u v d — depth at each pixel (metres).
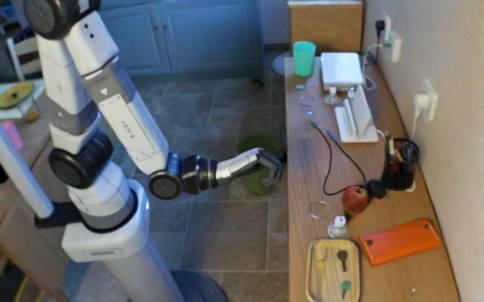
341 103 1.098
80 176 0.740
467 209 0.625
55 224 0.890
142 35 2.560
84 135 0.687
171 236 1.800
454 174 0.686
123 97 0.585
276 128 2.327
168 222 1.866
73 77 0.582
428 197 0.807
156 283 1.097
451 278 0.652
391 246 0.700
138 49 2.643
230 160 0.710
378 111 1.054
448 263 0.677
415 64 0.889
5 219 1.001
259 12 2.599
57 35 0.496
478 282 0.563
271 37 2.994
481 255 0.560
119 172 0.861
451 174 0.701
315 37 1.495
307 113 1.073
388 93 1.117
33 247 1.112
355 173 0.887
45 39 0.513
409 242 0.700
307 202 0.838
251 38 2.539
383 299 0.645
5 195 1.033
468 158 0.621
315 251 0.735
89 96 0.655
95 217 0.833
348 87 1.122
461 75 0.630
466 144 0.628
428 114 0.799
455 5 0.617
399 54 1.013
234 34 2.527
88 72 0.545
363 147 0.950
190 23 2.482
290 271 0.715
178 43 2.598
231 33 2.523
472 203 0.605
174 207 1.936
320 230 0.778
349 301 0.646
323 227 0.783
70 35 0.507
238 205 1.906
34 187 0.828
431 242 0.695
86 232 0.867
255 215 1.849
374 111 1.056
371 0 1.287
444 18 0.678
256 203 1.904
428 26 0.772
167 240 1.784
